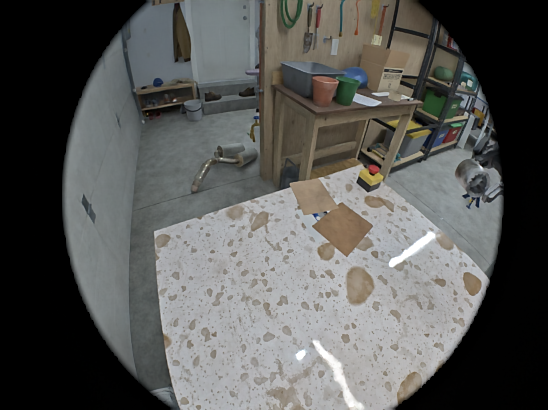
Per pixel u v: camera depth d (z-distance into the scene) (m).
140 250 1.338
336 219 0.638
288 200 0.691
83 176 0.883
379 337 0.394
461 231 1.686
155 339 0.953
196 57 3.112
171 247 0.521
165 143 2.462
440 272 0.514
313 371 0.347
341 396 0.316
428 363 0.347
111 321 0.788
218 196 1.811
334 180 0.797
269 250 0.540
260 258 0.520
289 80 1.343
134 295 1.106
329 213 0.655
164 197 1.750
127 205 1.504
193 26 2.824
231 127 2.907
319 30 1.409
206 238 0.553
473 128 3.316
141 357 0.872
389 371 0.345
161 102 3.061
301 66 1.463
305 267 0.510
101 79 1.298
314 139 1.235
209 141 2.555
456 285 0.483
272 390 0.321
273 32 1.273
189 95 3.358
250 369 0.343
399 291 0.473
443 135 2.632
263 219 0.619
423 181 2.246
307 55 1.485
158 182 1.895
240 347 0.370
